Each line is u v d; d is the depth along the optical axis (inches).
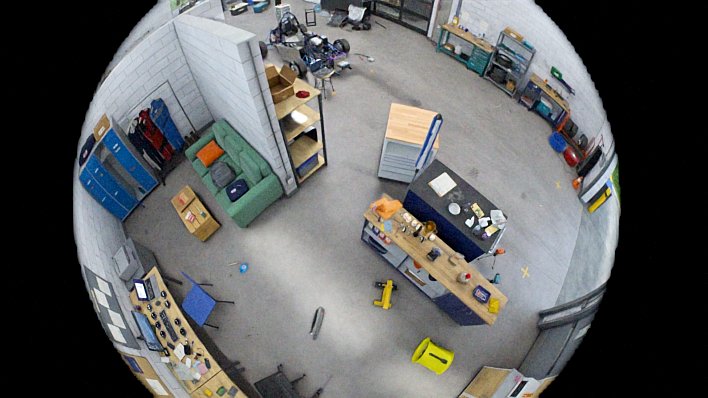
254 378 105.52
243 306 124.18
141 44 88.20
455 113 193.82
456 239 115.75
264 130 101.93
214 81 109.77
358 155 170.59
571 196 159.10
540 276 130.04
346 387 105.65
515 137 185.22
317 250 140.23
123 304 81.73
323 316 123.54
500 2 151.86
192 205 135.29
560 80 155.80
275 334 118.09
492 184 161.99
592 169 148.32
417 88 207.12
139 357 61.12
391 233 106.99
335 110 190.93
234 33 69.05
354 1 248.51
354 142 175.84
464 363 109.28
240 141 137.14
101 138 92.95
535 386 60.01
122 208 135.93
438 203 113.80
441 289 111.48
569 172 171.16
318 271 134.75
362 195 156.52
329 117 187.23
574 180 164.01
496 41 195.45
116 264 93.68
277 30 215.87
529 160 174.09
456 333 117.94
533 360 94.04
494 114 197.04
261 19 289.38
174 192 156.33
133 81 103.39
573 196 159.17
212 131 151.00
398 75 215.53
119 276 91.07
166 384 64.14
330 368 110.58
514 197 157.44
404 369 109.96
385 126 183.62
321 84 206.77
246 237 142.79
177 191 156.72
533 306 121.14
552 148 183.12
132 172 130.41
